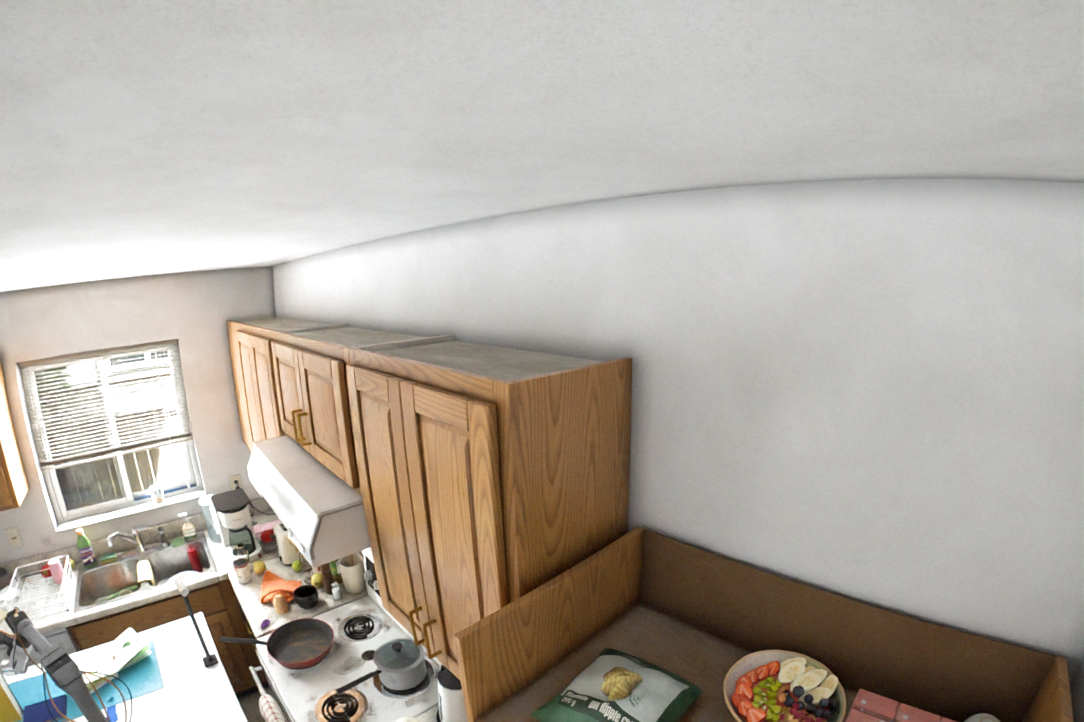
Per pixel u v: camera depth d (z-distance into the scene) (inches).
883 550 24.98
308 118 13.99
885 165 19.45
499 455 29.35
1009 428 19.46
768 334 28.66
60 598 61.73
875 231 23.14
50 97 7.60
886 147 16.66
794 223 26.30
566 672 30.62
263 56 9.15
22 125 8.31
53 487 72.82
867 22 7.86
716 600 33.19
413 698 57.10
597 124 17.01
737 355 30.34
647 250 33.78
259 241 49.31
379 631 70.39
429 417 33.59
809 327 26.77
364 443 42.95
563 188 30.52
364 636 68.82
